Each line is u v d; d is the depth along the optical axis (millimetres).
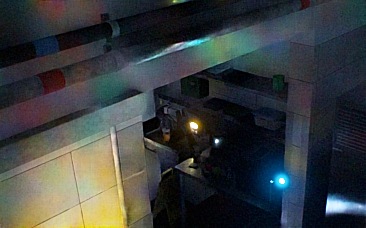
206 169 3805
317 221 3032
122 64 1464
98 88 1514
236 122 3591
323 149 2796
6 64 1213
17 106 1329
